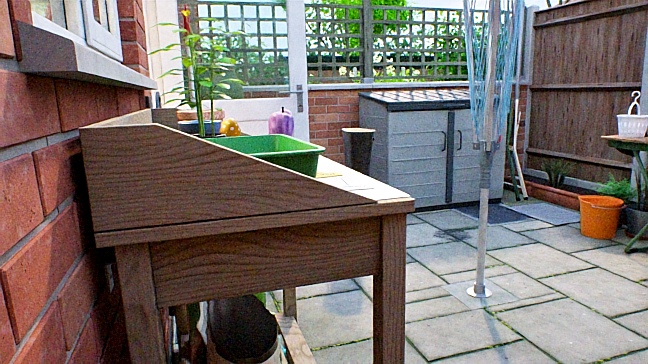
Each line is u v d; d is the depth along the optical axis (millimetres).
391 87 4104
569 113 4172
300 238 646
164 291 602
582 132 4056
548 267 2514
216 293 625
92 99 684
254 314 1015
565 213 3541
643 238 2886
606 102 3788
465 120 3664
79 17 902
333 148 4088
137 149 539
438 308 2086
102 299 629
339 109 4028
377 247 688
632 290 2193
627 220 2992
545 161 4183
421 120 3543
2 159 348
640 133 2555
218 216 585
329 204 629
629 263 2528
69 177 520
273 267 643
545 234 3080
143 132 537
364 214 649
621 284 2265
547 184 4257
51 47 406
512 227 3258
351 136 2739
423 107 3505
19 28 395
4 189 336
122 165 537
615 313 1976
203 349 1047
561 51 4195
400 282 701
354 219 666
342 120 4057
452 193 3767
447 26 4300
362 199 643
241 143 930
